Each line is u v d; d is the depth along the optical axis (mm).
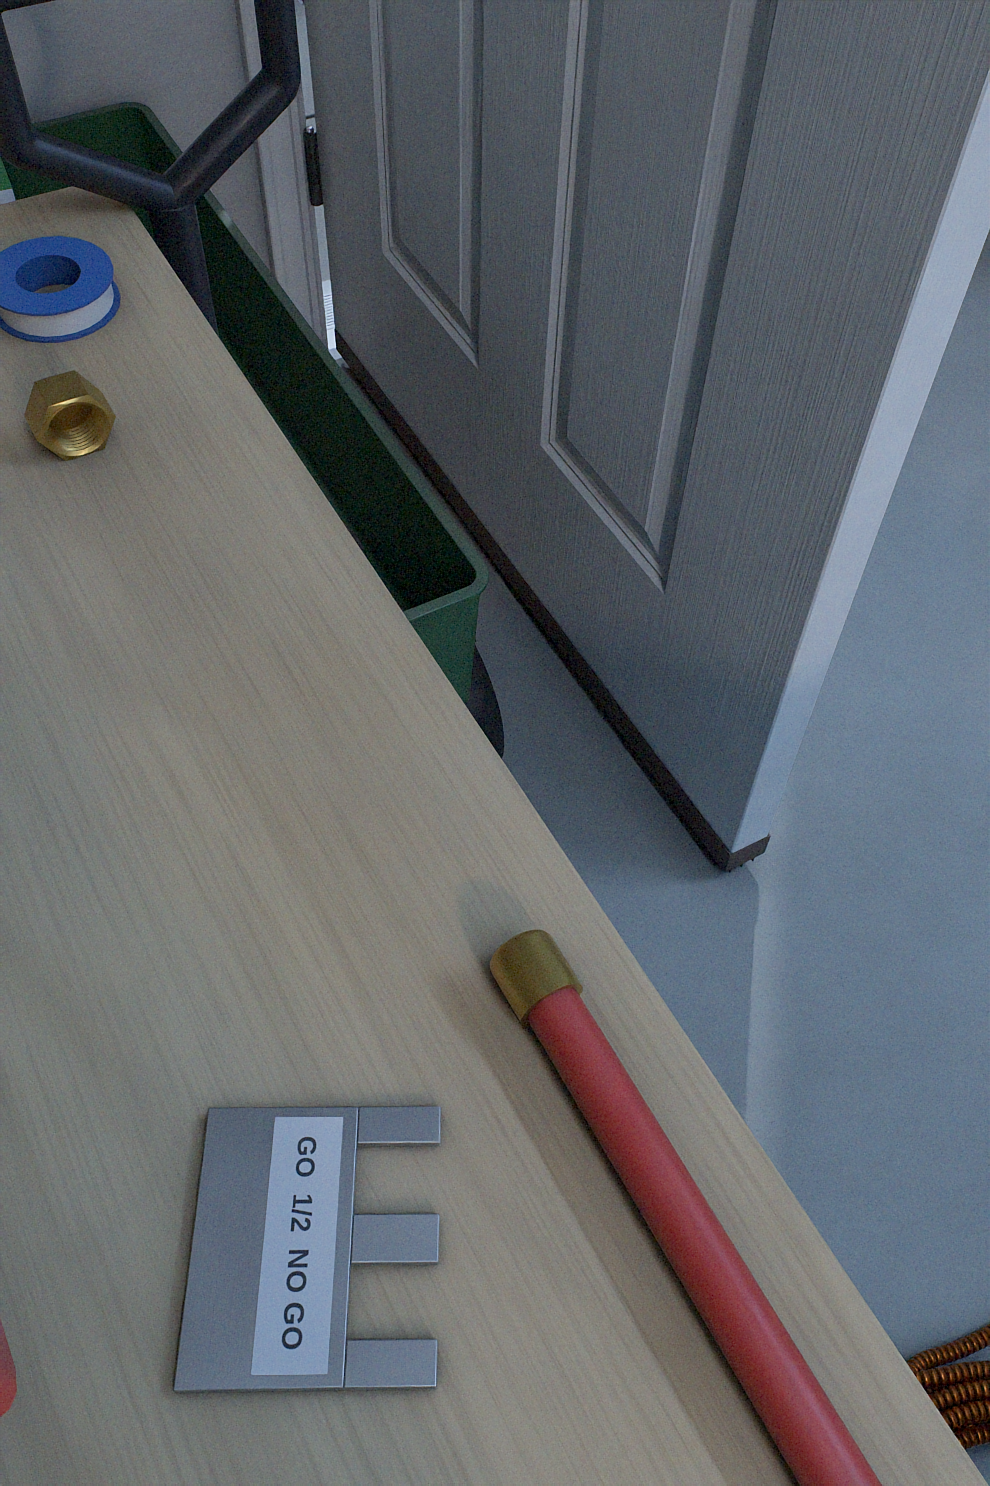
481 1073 364
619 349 1099
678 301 994
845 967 1271
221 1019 371
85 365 533
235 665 446
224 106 1461
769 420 947
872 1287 1102
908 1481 310
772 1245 339
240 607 461
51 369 531
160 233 609
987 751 1426
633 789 1385
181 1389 314
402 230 1412
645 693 1315
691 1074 365
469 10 1114
